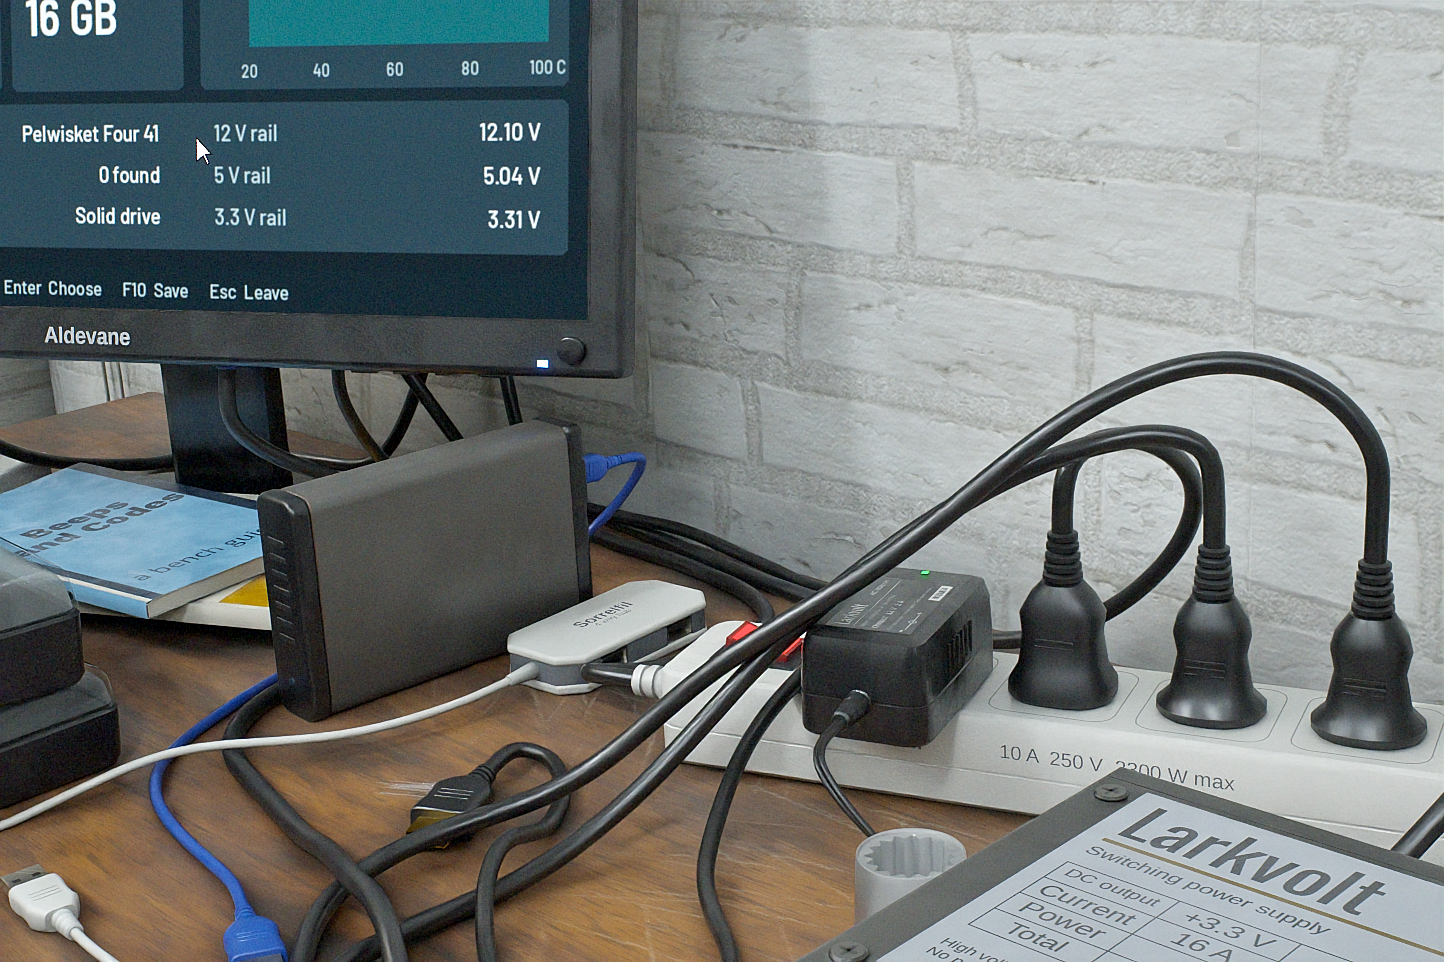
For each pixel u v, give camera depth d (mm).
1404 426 688
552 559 813
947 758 663
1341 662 619
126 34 850
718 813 639
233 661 818
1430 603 697
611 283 797
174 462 980
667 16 880
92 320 869
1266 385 721
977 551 831
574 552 820
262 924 604
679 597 817
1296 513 725
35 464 1004
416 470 766
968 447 822
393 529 761
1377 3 659
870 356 846
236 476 971
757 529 918
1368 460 604
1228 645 631
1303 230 696
